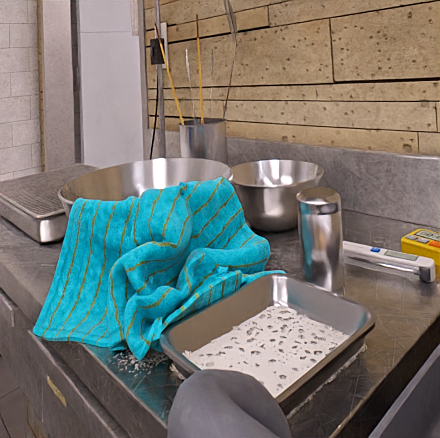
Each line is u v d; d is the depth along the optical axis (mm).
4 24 2289
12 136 2274
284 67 1080
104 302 596
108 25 2559
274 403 223
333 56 979
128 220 593
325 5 993
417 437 352
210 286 529
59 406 666
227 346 500
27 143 2321
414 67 841
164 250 549
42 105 2353
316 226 614
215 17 1276
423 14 827
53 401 685
